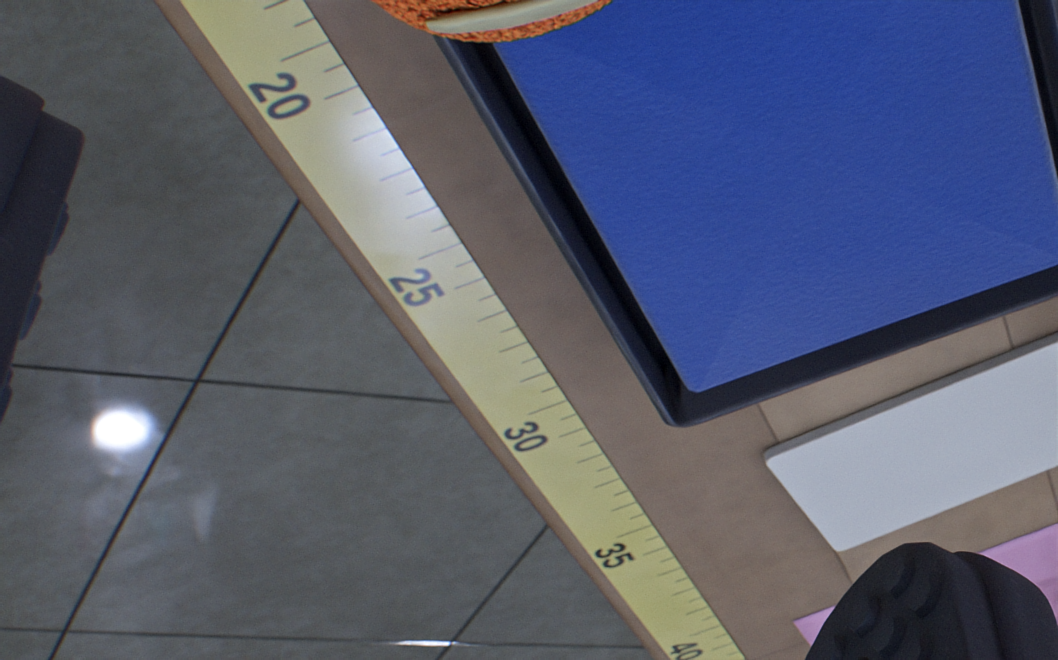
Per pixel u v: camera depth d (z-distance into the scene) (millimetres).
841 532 423
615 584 417
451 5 216
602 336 344
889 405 389
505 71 277
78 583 2066
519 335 336
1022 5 299
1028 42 307
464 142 293
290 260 1754
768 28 271
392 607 2310
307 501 2077
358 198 295
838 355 345
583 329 341
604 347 347
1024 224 328
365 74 275
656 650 448
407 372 1947
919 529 437
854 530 424
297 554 2155
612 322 313
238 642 2270
